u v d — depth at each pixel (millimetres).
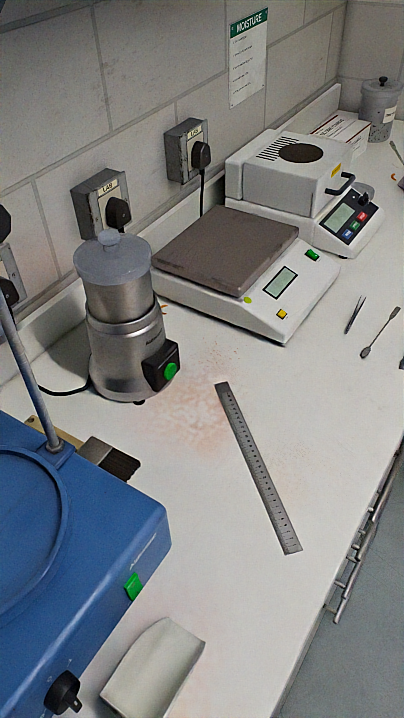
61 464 655
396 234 1248
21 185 844
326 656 1431
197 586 678
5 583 545
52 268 968
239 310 983
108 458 809
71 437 839
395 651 1435
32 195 870
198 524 738
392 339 992
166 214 1197
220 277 984
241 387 920
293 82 1509
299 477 786
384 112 1552
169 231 1212
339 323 1030
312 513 744
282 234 1082
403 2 1540
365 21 1619
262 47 1297
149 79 1005
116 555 586
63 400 913
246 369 950
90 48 864
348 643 1452
